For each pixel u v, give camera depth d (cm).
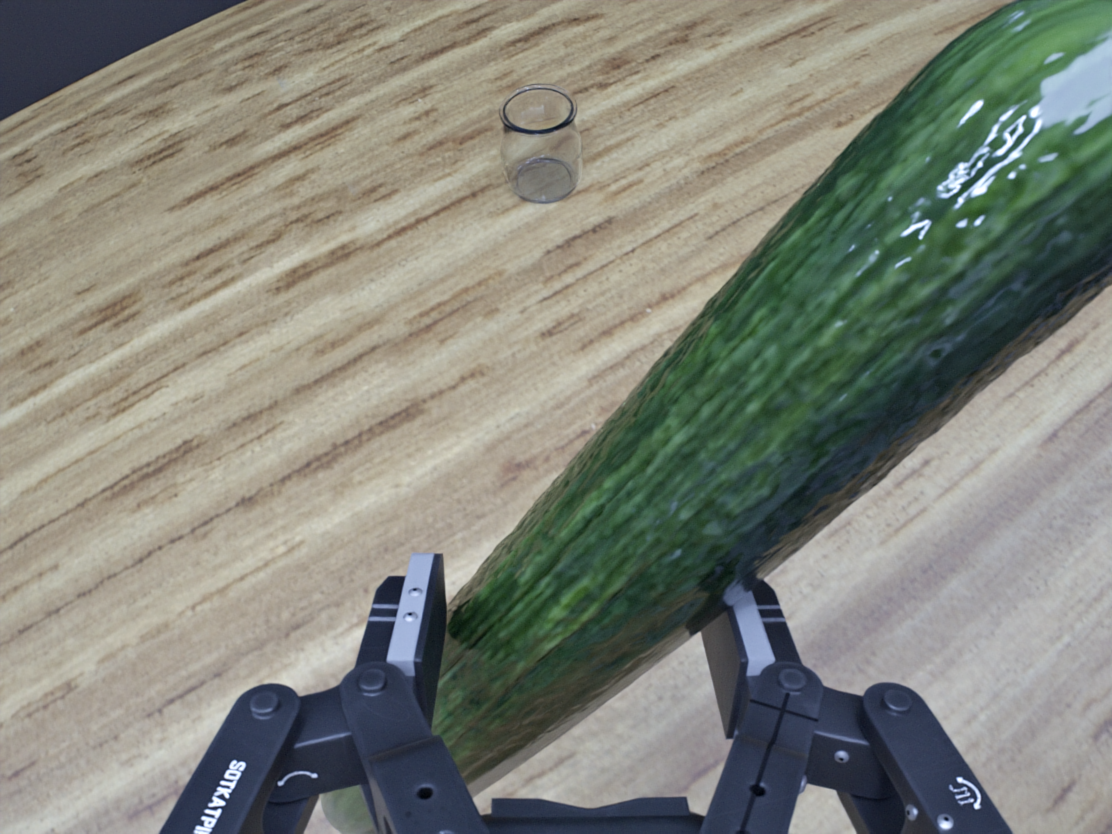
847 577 46.4
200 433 52.8
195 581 47.9
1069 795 39.9
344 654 45.5
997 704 42.5
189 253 60.5
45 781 42.3
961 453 49.9
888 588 46.0
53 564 48.7
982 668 43.5
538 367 54.1
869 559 46.9
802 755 12.4
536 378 53.7
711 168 62.3
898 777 12.7
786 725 13.5
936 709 42.6
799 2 72.7
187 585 47.8
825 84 66.8
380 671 14.3
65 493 51.1
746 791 11.7
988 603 45.2
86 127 68.9
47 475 51.8
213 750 12.7
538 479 50.3
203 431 52.9
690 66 68.4
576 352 54.6
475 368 54.3
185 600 47.3
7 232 63.1
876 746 13.5
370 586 47.4
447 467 50.9
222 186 63.8
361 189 62.7
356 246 59.9
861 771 14.1
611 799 41.3
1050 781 40.3
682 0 73.2
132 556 48.8
